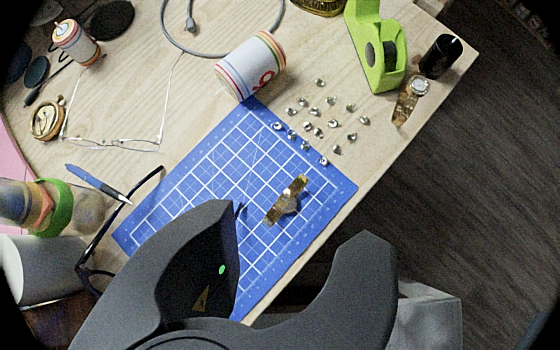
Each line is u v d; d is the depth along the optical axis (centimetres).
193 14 35.1
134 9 35.7
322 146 30.9
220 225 12.0
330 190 29.6
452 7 121.9
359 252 10.4
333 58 33.2
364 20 30.8
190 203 29.5
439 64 29.3
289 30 34.2
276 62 29.1
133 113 32.2
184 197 29.7
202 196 29.7
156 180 30.4
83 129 31.9
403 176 104.8
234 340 6.7
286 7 35.0
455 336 34.9
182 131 31.5
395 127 31.2
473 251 98.2
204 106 32.2
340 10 34.3
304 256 28.4
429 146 107.1
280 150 30.6
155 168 30.7
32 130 30.8
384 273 9.4
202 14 35.0
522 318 91.7
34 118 31.4
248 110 31.7
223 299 13.9
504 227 99.7
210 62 33.4
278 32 34.1
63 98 32.3
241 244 28.5
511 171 104.3
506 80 113.2
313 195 29.5
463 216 101.0
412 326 35.4
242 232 28.8
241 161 30.4
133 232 29.0
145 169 30.7
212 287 12.6
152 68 33.4
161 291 8.4
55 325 20.6
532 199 101.6
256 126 31.2
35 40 35.6
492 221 100.3
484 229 99.8
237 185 29.9
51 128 30.5
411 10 34.7
